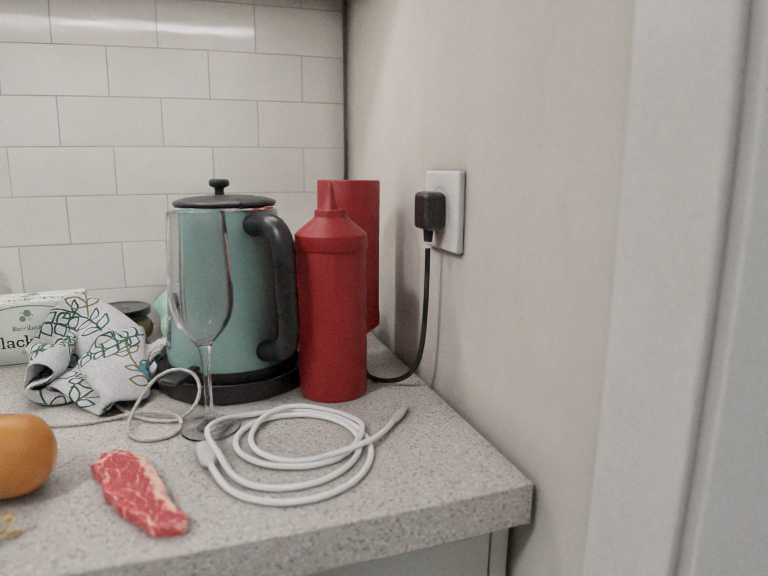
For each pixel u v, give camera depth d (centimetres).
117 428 53.4
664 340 30.1
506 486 44.0
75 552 35.5
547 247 41.9
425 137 62.9
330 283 57.0
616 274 33.5
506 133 46.4
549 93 40.3
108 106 81.6
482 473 46.0
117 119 82.4
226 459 48.0
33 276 82.9
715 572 30.9
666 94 28.8
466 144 53.4
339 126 93.6
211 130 87.1
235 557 37.1
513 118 45.2
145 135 84.2
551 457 43.1
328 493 42.2
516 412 47.8
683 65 27.6
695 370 28.3
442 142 58.6
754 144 25.3
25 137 78.8
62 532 37.5
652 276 30.7
